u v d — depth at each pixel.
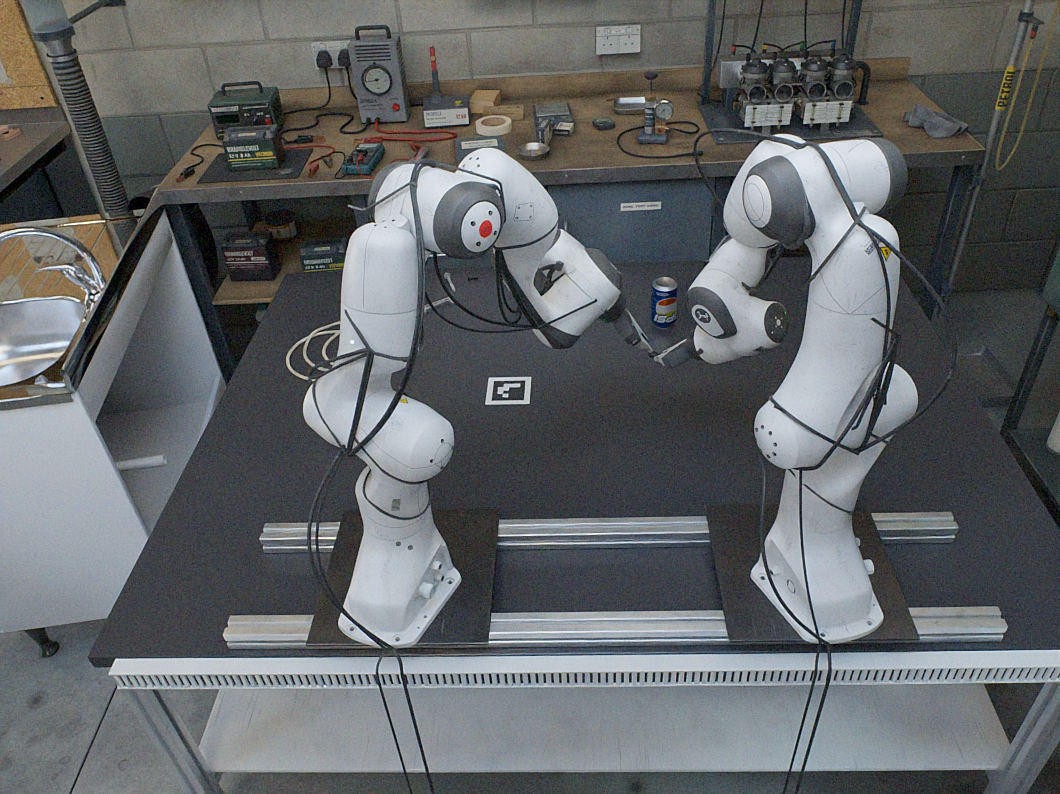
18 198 2.695
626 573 1.473
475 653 1.358
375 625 1.327
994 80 2.911
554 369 1.961
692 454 1.708
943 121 2.483
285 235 2.978
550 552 1.520
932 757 1.664
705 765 1.675
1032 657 1.306
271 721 1.797
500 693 1.825
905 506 1.567
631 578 1.464
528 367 1.972
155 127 2.981
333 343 2.092
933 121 2.506
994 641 1.326
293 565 1.524
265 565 1.528
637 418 1.806
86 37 2.790
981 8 2.766
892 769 1.656
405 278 1.109
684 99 2.812
